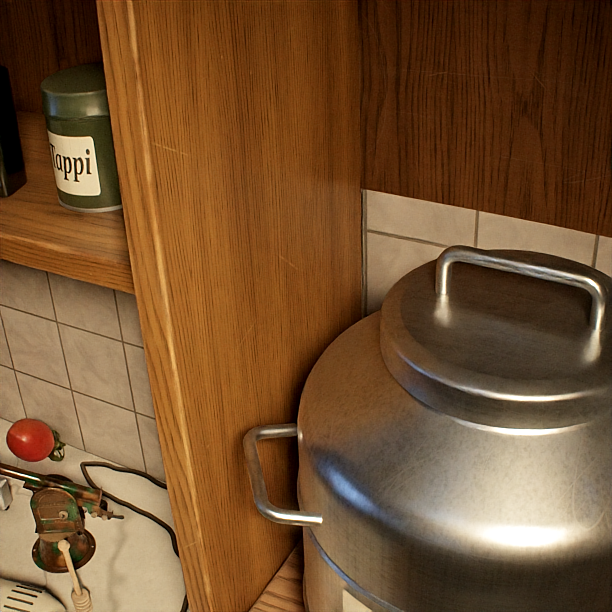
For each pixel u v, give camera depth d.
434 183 0.766
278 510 0.555
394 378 0.558
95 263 0.663
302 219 0.711
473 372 0.507
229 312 0.641
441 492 0.503
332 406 0.574
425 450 0.518
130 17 0.473
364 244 0.832
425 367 0.518
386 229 0.812
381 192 0.796
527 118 0.697
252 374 0.693
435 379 0.512
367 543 0.529
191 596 0.724
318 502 0.566
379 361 0.578
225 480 0.691
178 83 0.525
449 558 0.495
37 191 0.766
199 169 0.566
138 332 1.040
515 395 0.493
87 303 1.059
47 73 0.913
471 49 0.691
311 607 0.655
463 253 0.554
